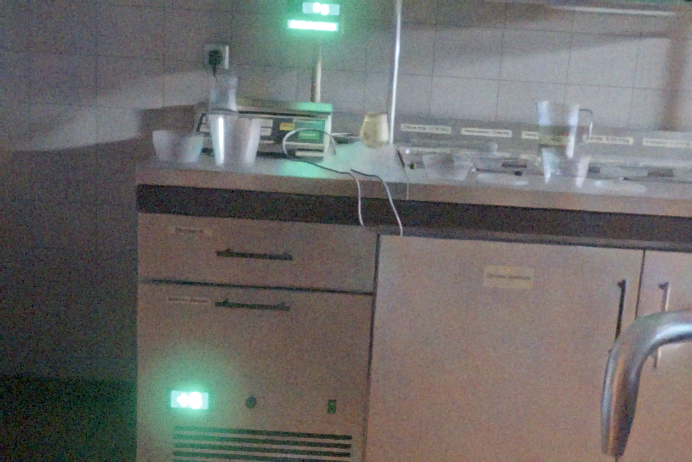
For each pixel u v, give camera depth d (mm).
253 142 2220
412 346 2045
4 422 2716
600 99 2681
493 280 2009
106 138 2719
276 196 1971
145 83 2683
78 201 2763
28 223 2779
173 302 2039
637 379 477
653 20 2630
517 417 2080
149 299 2038
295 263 2017
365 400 2109
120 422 2762
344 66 2667
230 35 2650
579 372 2055
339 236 2003
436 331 2037
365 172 2068
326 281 2026
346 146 2513
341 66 2667
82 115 2705
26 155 2733
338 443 2133
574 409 2075
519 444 2095
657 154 2689
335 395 2107
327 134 2264
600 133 2677
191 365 2072
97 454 2552
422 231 2019
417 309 2026
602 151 2688
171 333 2056
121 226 2778
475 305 2022
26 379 2887
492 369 2055
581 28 2637
